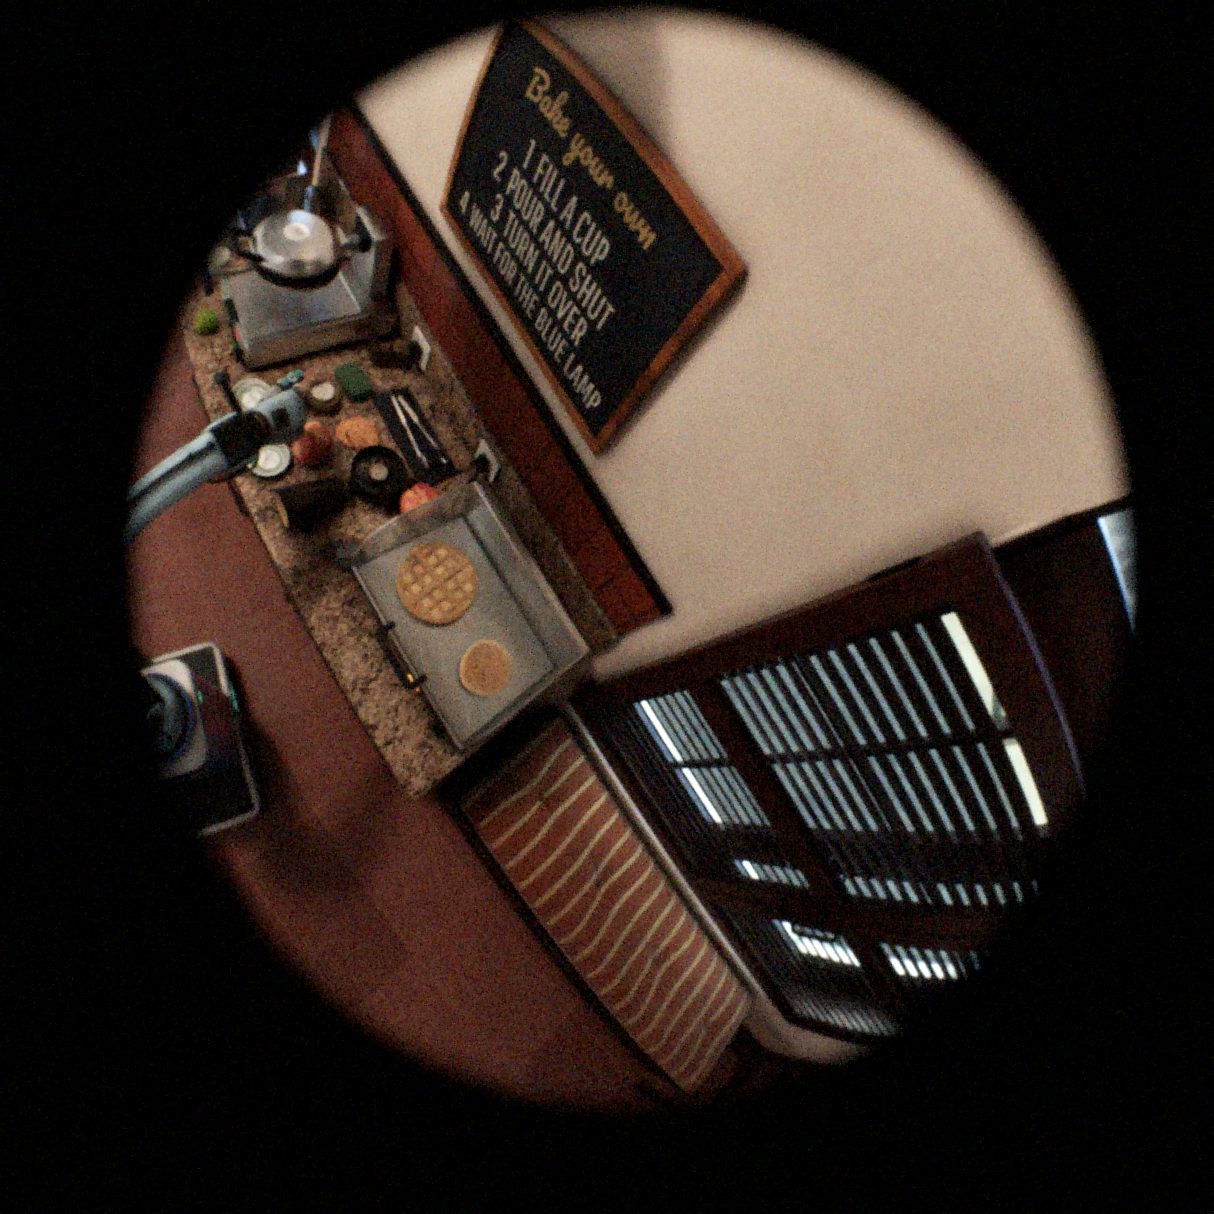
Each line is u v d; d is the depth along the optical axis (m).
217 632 1.459
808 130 0.461
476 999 1.494
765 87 0.465
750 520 0.753
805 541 0.700
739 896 1.250
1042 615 0.574
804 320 0.566
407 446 1.156
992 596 0.507
